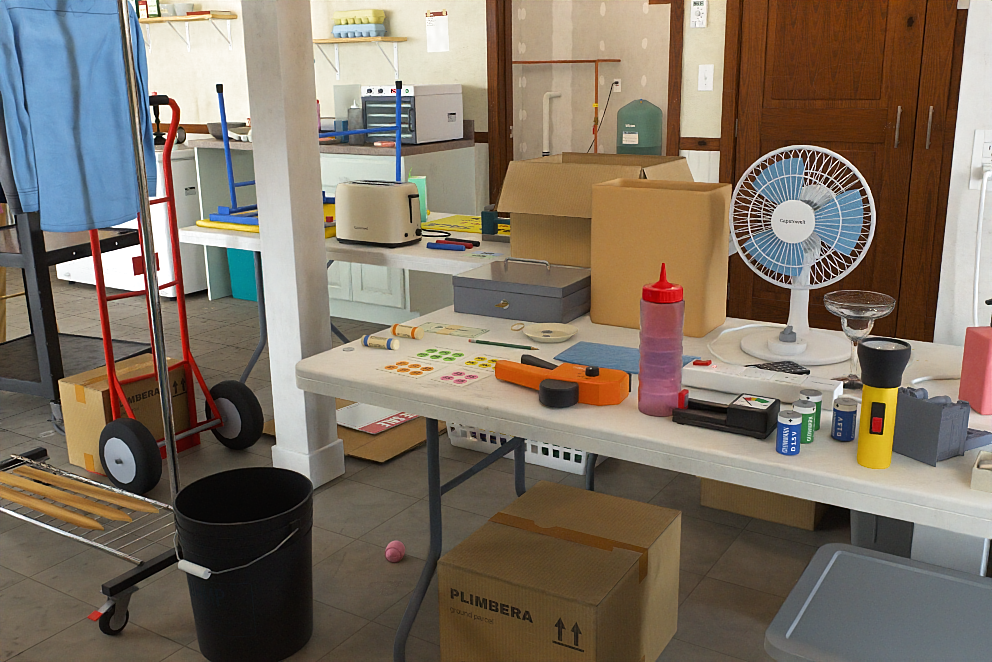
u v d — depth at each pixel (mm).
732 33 4252
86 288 5982
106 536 2788
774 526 2784
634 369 1786
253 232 3378
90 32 2243
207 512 2294
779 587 2461
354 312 5126
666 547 2134
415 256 2919
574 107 8892
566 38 8777
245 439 3331
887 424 1328
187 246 5591
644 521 2146
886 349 1293
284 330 2976
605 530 2109
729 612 2353
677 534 2191
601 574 1927
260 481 2339
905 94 3958
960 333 1941
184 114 6247
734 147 4380
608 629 1884
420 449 3385
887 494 1295
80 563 2637
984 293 1901
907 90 3950
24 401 3944
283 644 2177
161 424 3319
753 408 1456
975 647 1525
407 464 3259
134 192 2392
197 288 5691
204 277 5725
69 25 2206
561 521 2153
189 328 5018
